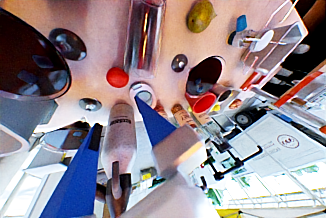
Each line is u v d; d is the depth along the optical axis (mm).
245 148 3080
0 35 71
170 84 339
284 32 245
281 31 252
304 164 1943
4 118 123
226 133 1798
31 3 129
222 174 229
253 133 2868
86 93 256
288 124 2183
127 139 222
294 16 314
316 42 926
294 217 1134
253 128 2869
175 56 272
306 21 775
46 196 684
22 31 75
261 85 929
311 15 745
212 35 265
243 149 3138
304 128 2602
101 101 289
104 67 228
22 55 84
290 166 2144
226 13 236
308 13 719
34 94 110
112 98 296
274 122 2421
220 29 261
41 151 545
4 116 123
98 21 170
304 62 1012
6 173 796
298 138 2036
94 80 240
